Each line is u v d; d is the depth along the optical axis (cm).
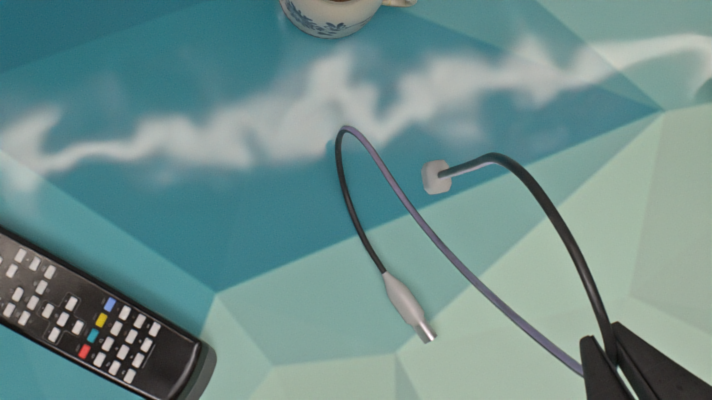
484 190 92.4
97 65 91.8
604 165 93.1
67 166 90.7
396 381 90.3
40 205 90.3
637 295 92.1
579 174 92.9
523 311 91.4
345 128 85.9
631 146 93.4
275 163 91.7
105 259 90.1
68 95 91.4
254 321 90.2
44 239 90.0
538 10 94.3
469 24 93.8
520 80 93.5
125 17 92.3
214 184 91.2
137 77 91.8
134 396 89.0
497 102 93.2
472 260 91.7
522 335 91.2
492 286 91.5
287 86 92.4
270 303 90.4
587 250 92.3
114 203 90.6
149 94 91.7
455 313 91.1
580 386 91.0
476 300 91.3
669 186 93.2
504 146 92.9
